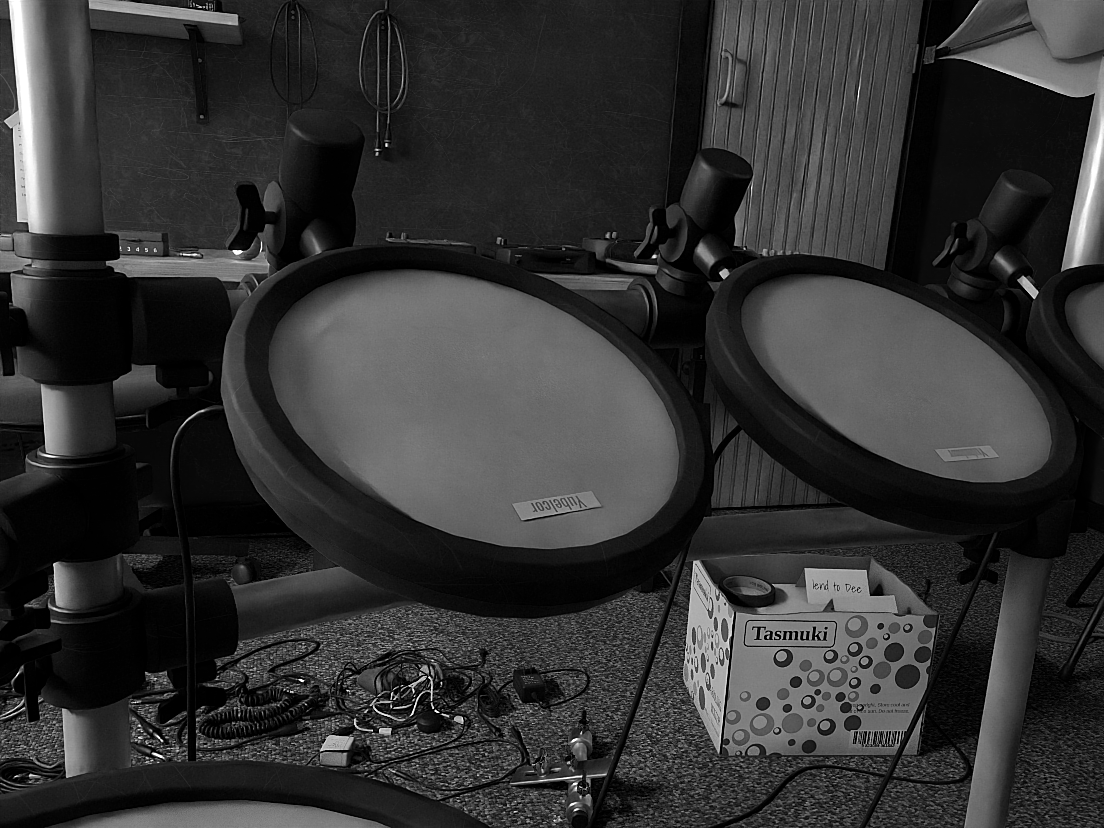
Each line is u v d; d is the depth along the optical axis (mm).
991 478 498
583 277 1889
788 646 1454
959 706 1690
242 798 330
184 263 1724
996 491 479
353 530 335
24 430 1645
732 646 1447
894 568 2328
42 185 518
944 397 546
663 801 1371
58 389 544
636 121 2347
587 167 2340
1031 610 962
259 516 2311
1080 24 1552
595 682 1694
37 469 547
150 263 1712
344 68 2132
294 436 356
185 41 2034
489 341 457
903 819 1367
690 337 766
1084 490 2761
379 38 2120
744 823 1334
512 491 382
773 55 2406
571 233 2368
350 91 2147
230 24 1801
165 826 312
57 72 507
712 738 1526
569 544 370
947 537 918
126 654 589
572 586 351
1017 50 1699
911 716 1508
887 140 2552
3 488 509
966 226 813
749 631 1442
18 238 522
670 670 1753
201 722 1479
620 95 2321
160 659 601
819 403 509
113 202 2068
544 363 459
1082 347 630
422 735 1501
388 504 354
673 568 2243
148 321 552
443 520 357
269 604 647
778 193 2501
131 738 1456
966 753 1544
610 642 1850
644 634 1892
